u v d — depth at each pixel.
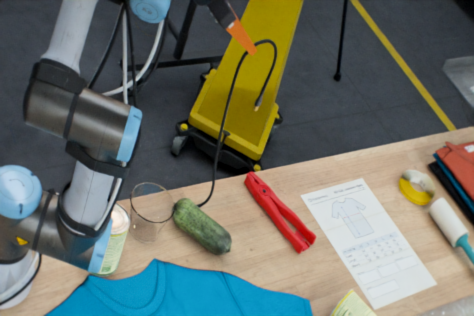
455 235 2.077
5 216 1.434
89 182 1.373
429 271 2.017
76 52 1.326
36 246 1.468
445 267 2.047
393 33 4.511
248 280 1.796
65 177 3.060
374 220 2.061
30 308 1.567
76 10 1.325
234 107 3.240
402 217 2.106
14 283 1.532
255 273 1.816
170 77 3.625
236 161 3.323
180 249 1.783
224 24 1.493
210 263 1.788
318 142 3.708
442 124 4.136
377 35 4.439
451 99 4.305
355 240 1.992
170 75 3.633
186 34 3.381
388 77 4.229
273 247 1.883
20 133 3.117
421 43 4.547
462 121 4.214
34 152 3.083
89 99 1.303
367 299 1.887
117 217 1.636
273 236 1.904
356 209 2.063
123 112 1.312
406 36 4.538
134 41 3.690
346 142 3.779
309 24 4.277
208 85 3.425
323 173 2.104
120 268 1.696
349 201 2.072
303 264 1.883
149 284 1.694
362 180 2.140
